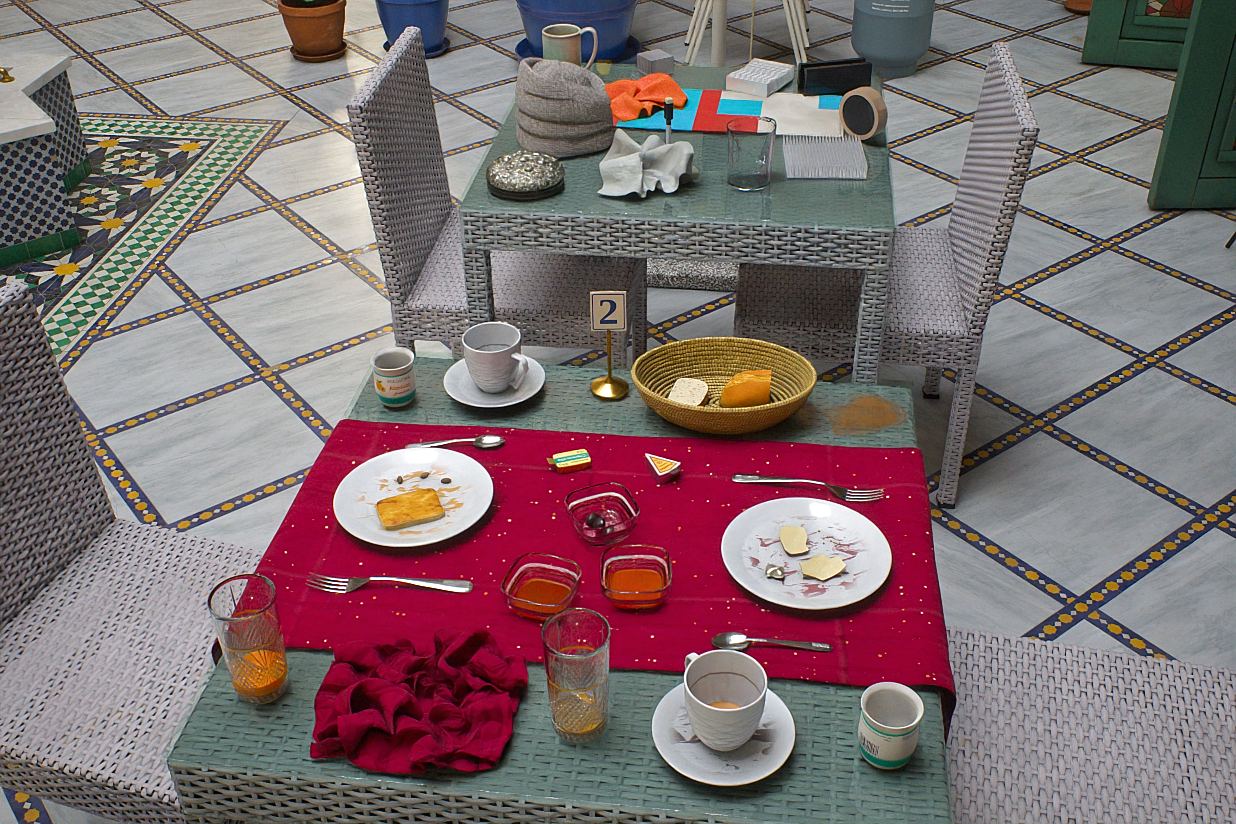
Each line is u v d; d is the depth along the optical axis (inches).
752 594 59.86
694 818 50.15
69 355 134.42
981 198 103.62
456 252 124.04
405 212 107.53
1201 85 149.44
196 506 113.49
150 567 80.19
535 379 74.12
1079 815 64.04
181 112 189.57
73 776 67.48
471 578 61.02
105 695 71.57
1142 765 66.59
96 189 167.96
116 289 145.91
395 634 58.00
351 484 66.03
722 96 111.12
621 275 110.35
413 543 61.95
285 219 160.05
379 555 62.47
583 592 60.13
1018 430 121.25
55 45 214.82
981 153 105.63
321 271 148.77
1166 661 72.58
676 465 66.96
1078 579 104.23
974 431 121.19
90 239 156.22
